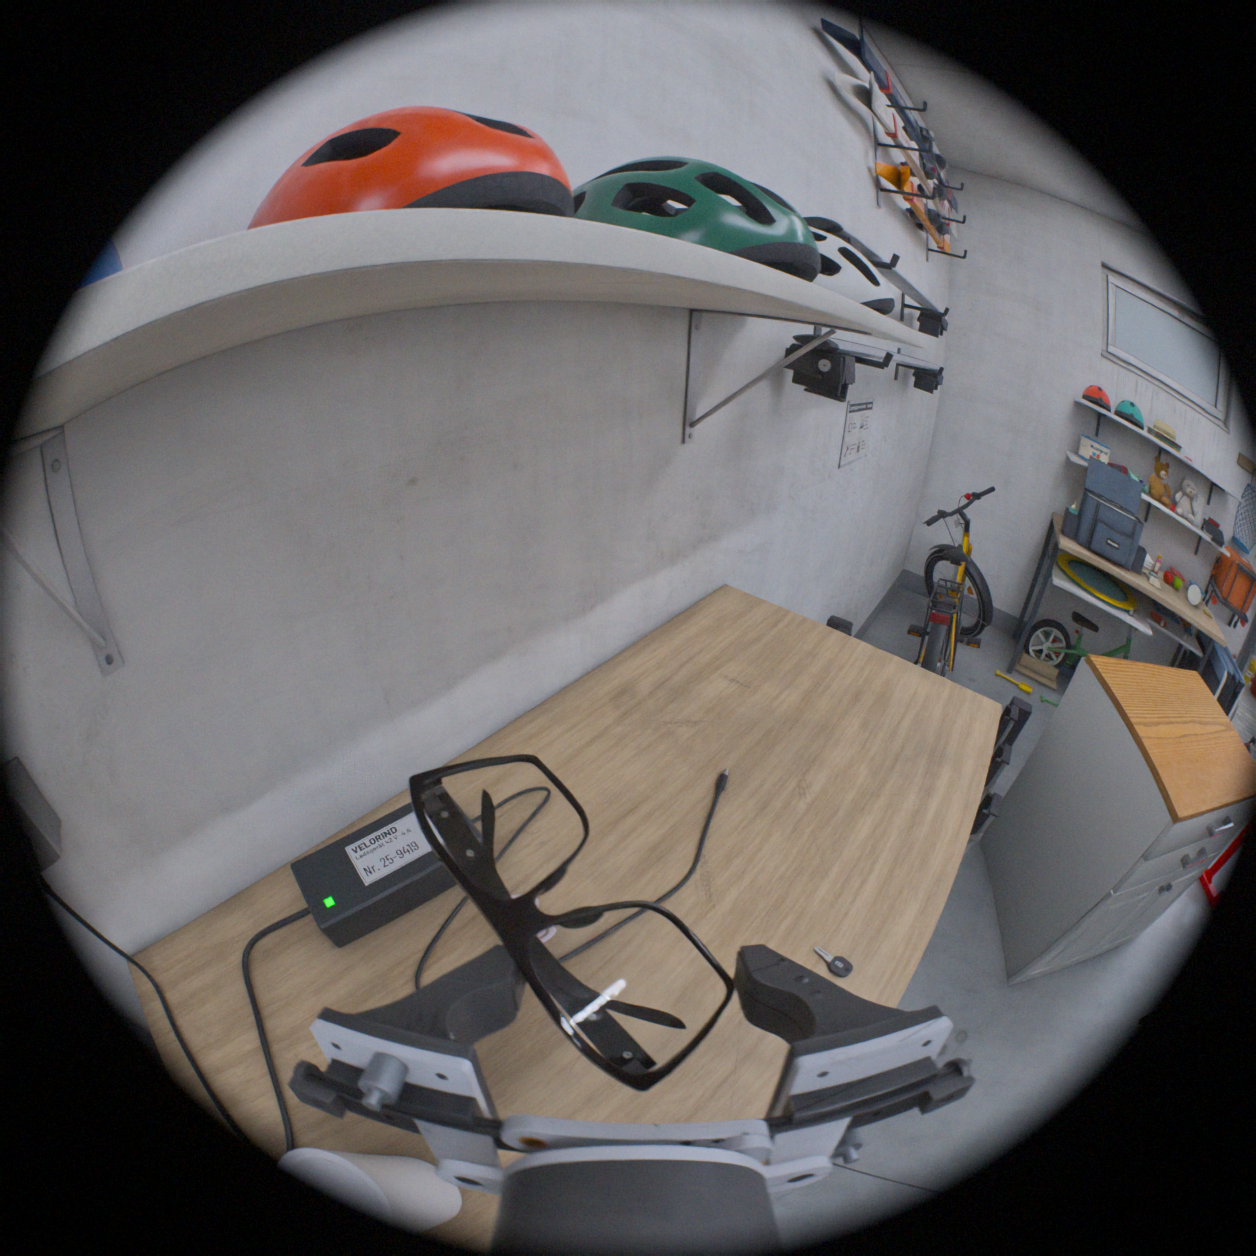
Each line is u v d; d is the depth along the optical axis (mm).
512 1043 319
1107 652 1903
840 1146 70
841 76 558
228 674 349
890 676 756
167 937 293
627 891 462
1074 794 970
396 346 368
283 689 401
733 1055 315
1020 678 2213
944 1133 567
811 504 1234
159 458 241
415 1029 99
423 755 570
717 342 703
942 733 645
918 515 2733
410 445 422
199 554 298
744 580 1075
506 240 126
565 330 497
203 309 72
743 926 428
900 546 2564
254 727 383
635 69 344
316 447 352
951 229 1468
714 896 458
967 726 655
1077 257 1322
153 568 265
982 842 1409
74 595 200
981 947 1081
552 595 647
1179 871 617
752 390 828
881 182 960
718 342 705
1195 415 1172
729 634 840
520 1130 62
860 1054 80
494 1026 127
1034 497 2190
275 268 80
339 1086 71
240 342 229
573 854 180
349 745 481
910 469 2169
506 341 450
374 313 315
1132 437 1590
